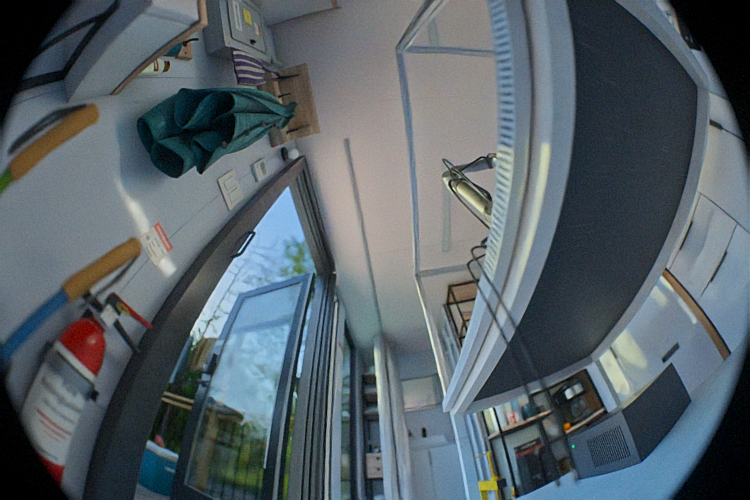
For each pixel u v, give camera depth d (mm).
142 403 197
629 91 172
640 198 305
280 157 1172
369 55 1142
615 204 319
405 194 1735
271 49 991
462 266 1736
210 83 520
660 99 147
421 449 1782
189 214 484
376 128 1443
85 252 181
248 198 812
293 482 692
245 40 559
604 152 258
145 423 185
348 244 1974
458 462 1560
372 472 1648
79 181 159
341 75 1217
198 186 522
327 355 1346
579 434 405
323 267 1935
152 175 349
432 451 1725
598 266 426
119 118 223
